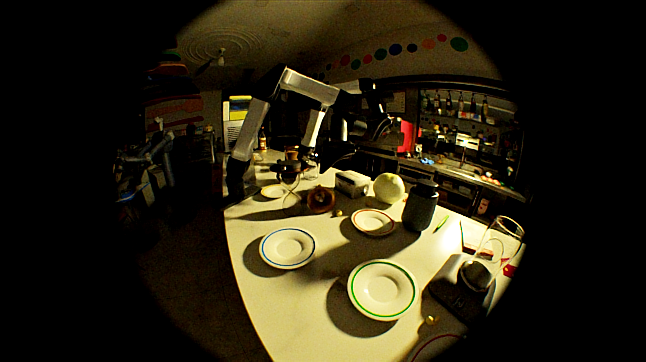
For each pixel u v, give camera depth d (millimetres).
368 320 129
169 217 1404
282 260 225
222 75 3023
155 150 877
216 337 390
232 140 1414
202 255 1050
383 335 103
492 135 818
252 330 536
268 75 312
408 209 304
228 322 536
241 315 623
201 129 4248
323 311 147
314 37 1909
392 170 1705
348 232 321
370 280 191
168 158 1225
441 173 1204
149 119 2625
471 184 941
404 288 163
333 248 272
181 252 981
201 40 1146
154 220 1276
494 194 964
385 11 950
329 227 339
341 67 2519
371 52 1871
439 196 1257
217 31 1114
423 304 133
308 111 3840
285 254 245
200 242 1209
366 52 1945
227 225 312
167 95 2503
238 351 355
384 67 1816
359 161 2117
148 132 2765
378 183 445
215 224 1572
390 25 1254
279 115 5533
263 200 456
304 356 82
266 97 335
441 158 1546
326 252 261
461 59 834
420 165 1371
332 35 1827
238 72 3128
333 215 390
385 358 70
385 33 1489
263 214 378
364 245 279
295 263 218
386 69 1805
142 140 2566
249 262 219
